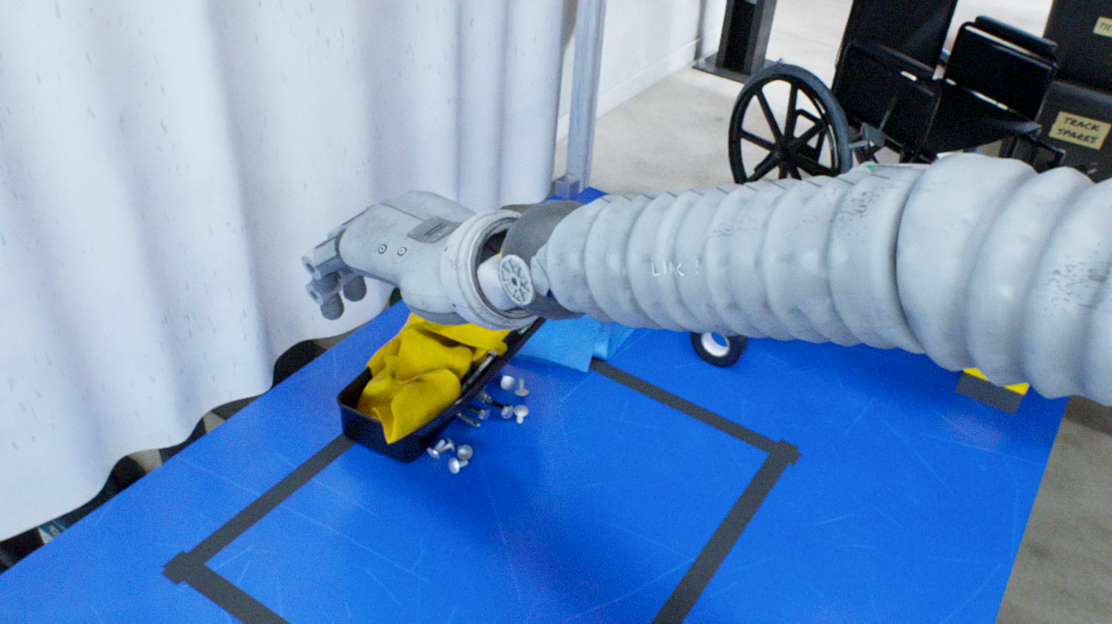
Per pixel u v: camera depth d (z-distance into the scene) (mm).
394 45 1040
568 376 1097
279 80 929
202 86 828
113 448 938
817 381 1119
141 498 912
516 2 1226
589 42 1307
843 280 409
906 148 2363
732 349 1101
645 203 538
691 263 483
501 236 721
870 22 2486
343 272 906
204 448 969
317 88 954
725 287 469
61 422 846
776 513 948
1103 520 1964
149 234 852
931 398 1108
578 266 559
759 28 3639
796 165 2664
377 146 1062
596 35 1305
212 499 916
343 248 775
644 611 844
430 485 948
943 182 380
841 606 863
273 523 897
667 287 501
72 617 805
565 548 895
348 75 972
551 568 875
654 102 3519
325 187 1017
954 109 2553
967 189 372
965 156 393
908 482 995
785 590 873
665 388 1091
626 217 534
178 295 916
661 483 970
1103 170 3110
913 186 399
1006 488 998
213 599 826
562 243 573
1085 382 345
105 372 893
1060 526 1943
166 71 807
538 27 1257
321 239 1049
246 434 989
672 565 887
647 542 907
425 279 698
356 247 762
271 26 896
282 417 1012
